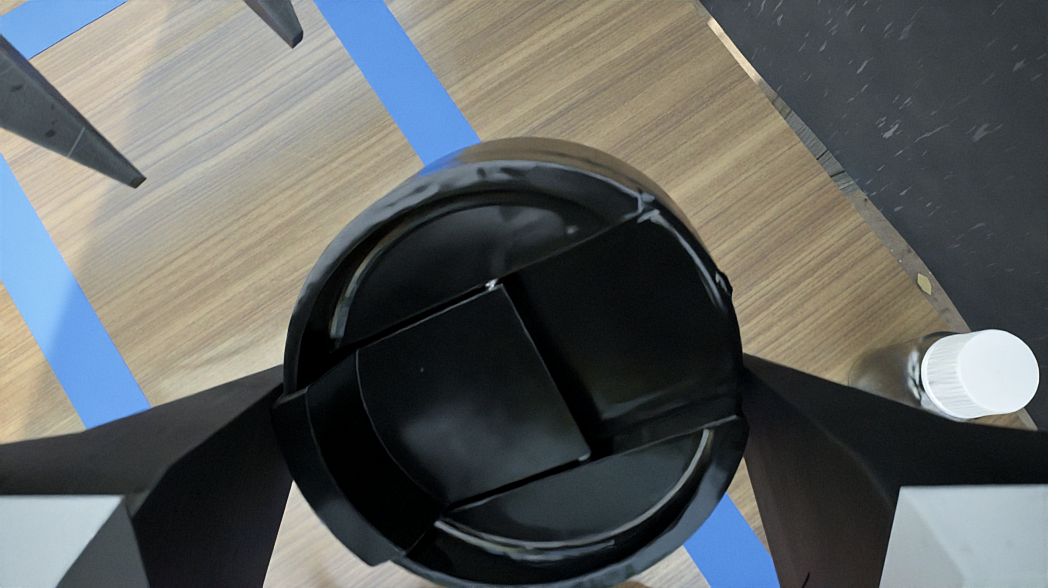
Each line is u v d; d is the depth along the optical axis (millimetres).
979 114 292
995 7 258
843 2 317
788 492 98
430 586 356
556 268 110
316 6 413
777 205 390
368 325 113
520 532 119
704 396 112
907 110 326
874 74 330
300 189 393
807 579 91
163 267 385
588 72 405
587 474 113
